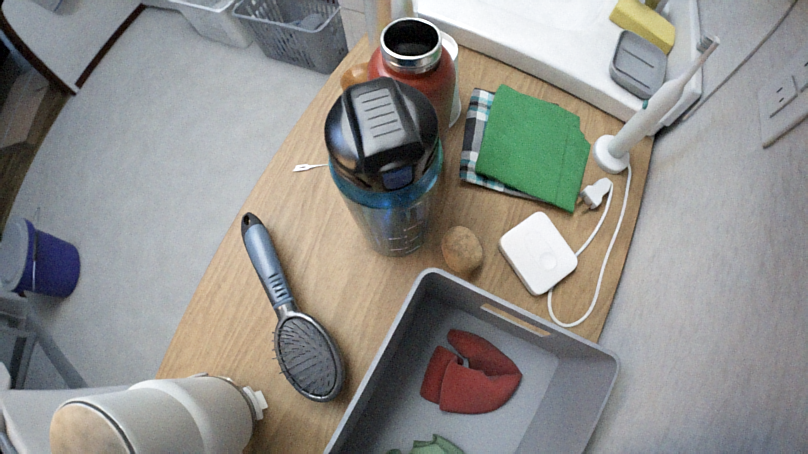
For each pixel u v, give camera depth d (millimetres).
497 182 424
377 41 424
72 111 1458
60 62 1273
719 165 277
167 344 1135
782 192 174
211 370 373
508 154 423
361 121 195
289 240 416
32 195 1319
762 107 210
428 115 214
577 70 435
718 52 313
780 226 169
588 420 257
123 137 1384
